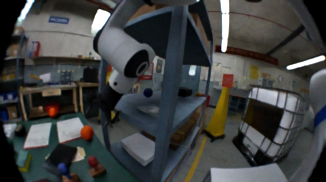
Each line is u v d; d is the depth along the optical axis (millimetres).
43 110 759
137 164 470
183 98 795
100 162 199
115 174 178
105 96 272
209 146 1393
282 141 449
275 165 138
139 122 298
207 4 1714
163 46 559
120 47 182
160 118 250
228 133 1831
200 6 433
